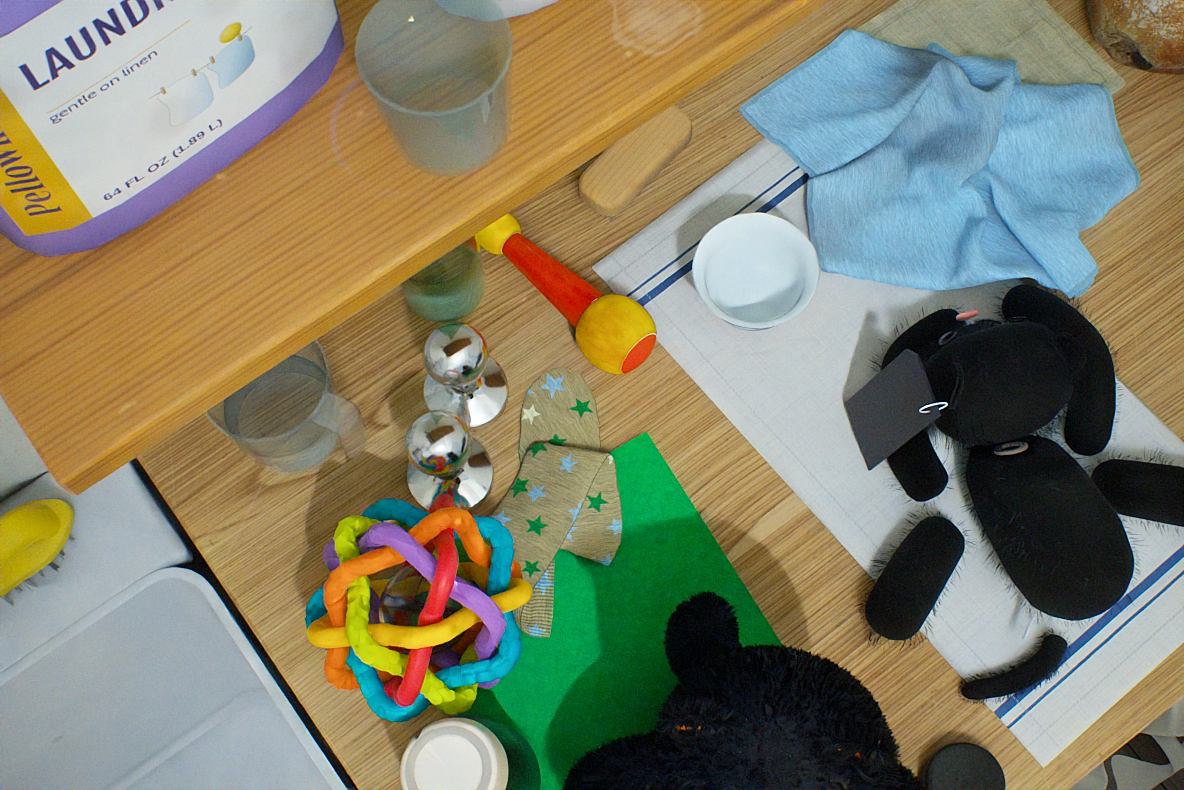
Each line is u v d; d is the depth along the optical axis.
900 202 1.156
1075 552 0.999
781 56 1.212
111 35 0.573
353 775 1.034
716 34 0.710
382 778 1.033
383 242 0.678
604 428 1.112
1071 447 1.083
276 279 0.672
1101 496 1.026
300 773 1.398
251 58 0.641
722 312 1.085
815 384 1.119
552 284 1.115
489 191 0.685
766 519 1.088
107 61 0.582
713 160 1.183
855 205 1.164
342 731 1.043
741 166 1.178
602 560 1.065
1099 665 1.048
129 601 1.141
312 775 1.397
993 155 1.176
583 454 1.087
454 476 1.078
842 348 1.128
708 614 0.948
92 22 0.561
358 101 0.701
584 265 1.155
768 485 1.096
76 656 1.156
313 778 1.396
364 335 1.139
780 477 1.098
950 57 1.195
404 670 0.955
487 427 1.114
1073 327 1.094
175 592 1.170
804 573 1.075
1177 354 1.124
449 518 0.970
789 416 1.110
